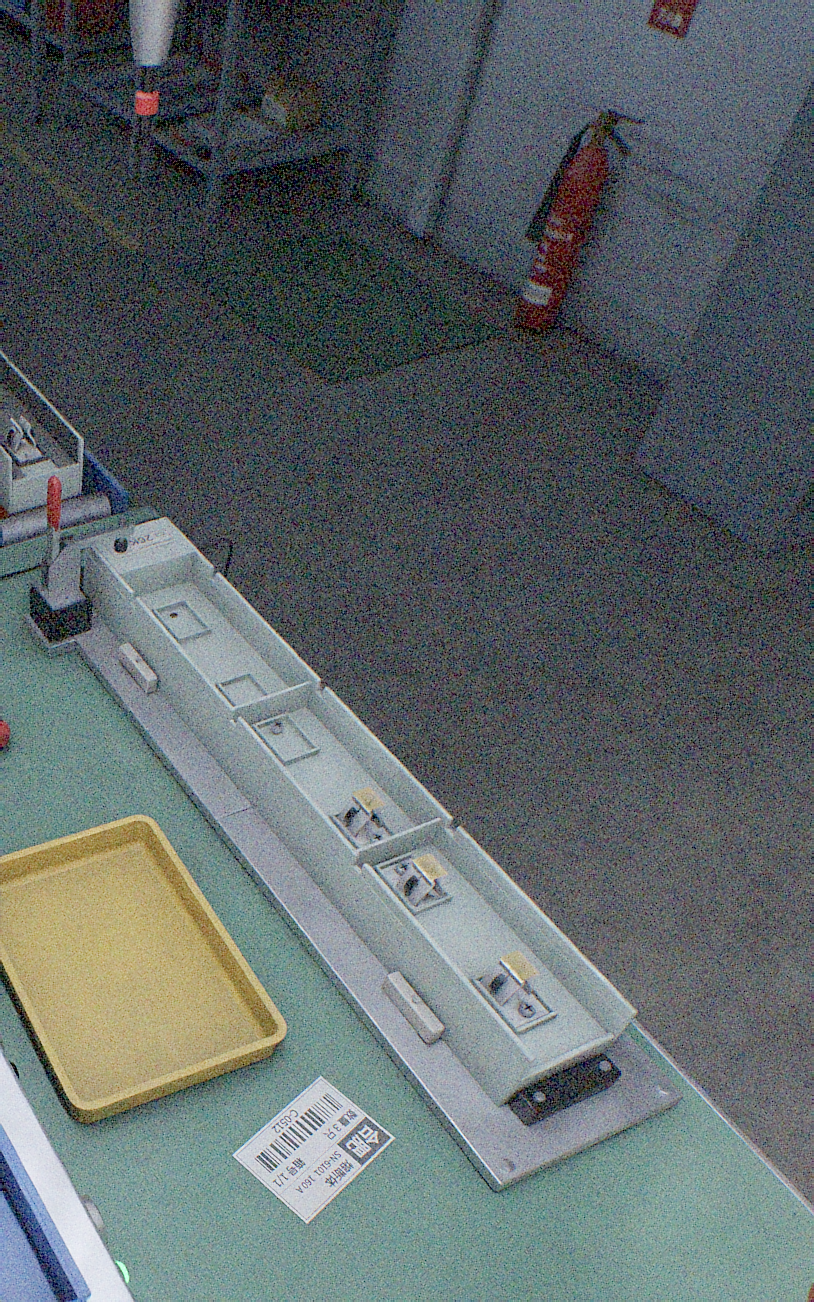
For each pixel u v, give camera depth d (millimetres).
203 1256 768
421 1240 772
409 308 3252
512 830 2058
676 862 2007
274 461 2798
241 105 4107
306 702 1020
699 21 2603
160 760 1054
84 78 3988
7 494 1272
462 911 882
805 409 2355
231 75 3256
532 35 2988
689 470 2637
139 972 905
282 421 2909
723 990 1843
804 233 2243
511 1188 794
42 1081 851
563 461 2777
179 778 1028
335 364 3069
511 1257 764
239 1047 862
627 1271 757
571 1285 752
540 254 3027
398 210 3605
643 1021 1810
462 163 3324
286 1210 787
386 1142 816
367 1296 750
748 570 2506
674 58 2681
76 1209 585
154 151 3994
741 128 2599
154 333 3200
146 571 1104
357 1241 773
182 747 1044
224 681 1039
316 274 3392
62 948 920
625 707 2248
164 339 3178
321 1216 784
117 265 3461
